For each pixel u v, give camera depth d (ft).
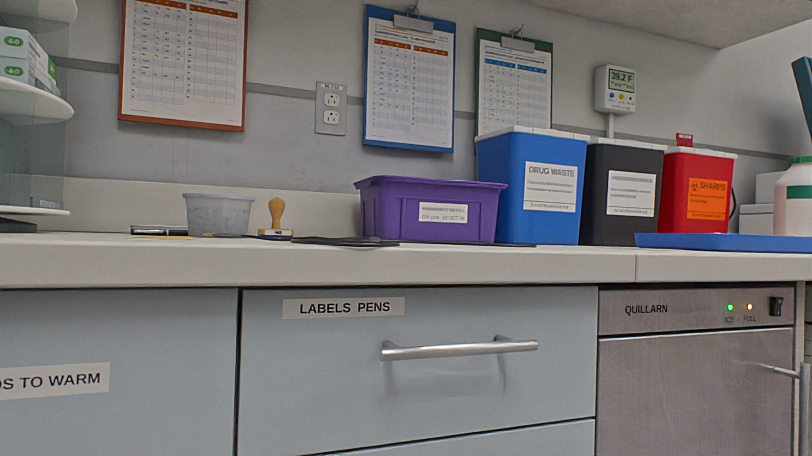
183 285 1.338
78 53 3.157
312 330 1.561
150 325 1.393
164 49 3.276
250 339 1.492
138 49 3.219
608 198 3.858
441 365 1.727
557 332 1.909
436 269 1.611
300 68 3.675
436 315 1.720
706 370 2.278
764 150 5.586
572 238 3.731
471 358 1.771
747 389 2.381
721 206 4.282
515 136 3.501
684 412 2.227
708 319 2.283
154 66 3.251
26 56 1.968
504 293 1.822
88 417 1.338
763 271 2.201
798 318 2.549
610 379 2.069
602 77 4.588
